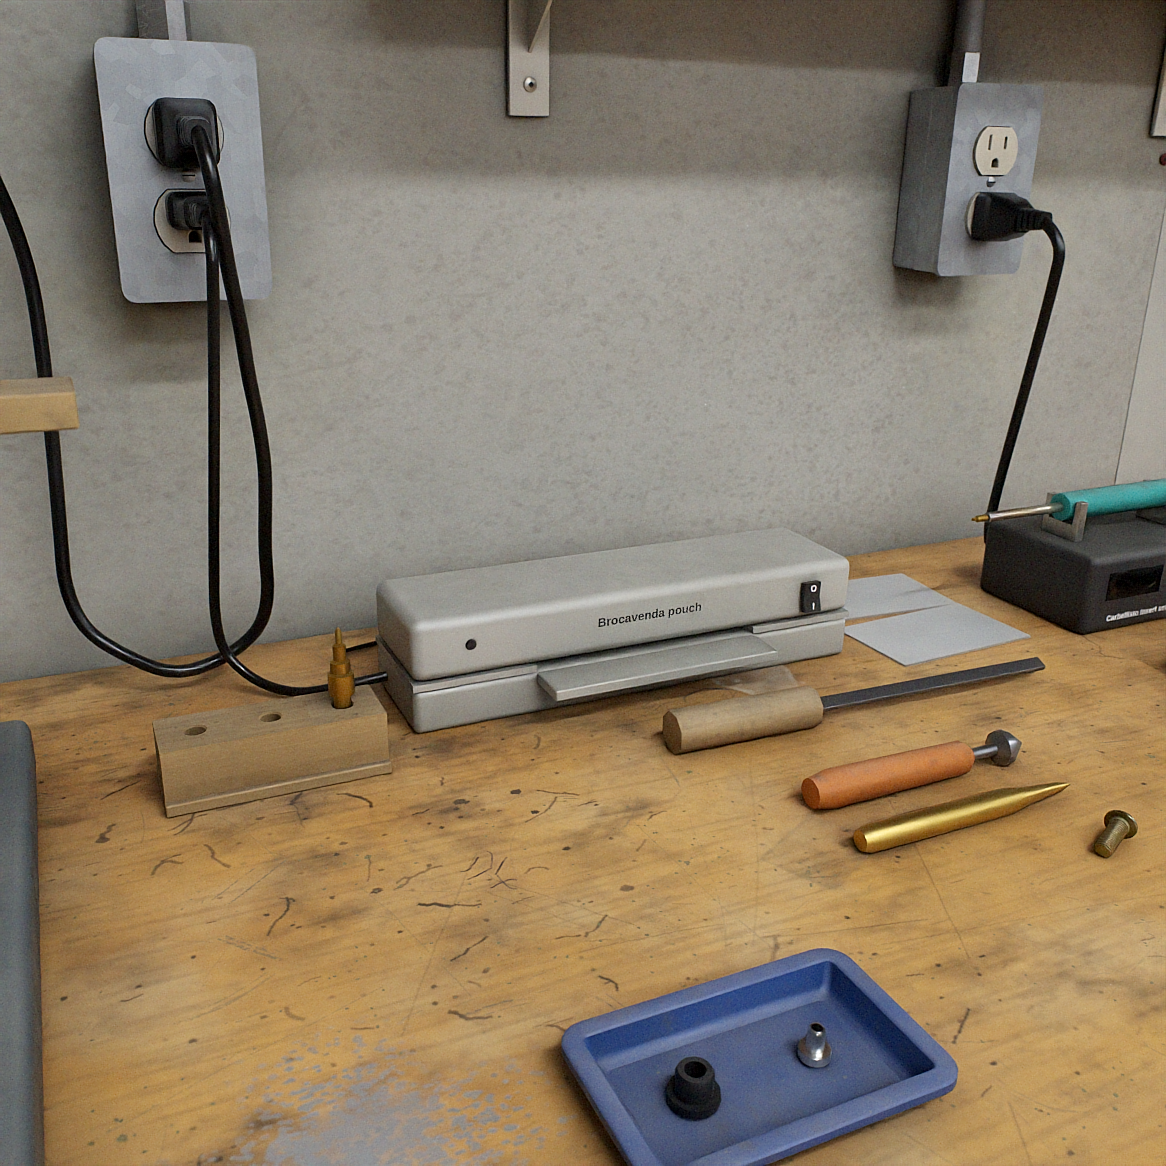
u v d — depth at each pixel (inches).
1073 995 15.56
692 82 26.52
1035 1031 14.90
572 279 26.84
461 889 17.61
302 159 23.54
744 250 28.49
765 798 20.26
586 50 25.25
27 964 14.32
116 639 25.10
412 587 23.28
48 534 23.82
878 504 32.95
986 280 31.97
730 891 17.67
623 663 23.34
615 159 26.34
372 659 25.62
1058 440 35.13
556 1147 13.04
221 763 19.59
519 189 25.63
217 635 23.29
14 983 13.89
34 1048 13.16
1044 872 18.26
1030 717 23.40
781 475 31.18
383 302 25.17
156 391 23.80
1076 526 27.91
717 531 30.89
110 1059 14.21
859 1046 14.44
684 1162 12.73
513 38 24.29
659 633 23.86
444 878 17.88
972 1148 13.11
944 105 27.95
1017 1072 14.22
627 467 29.09
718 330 28.91
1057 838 19.19
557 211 26.16
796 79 27.59
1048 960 16.24
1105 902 17.54
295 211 23.81
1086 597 27.12
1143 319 34.99
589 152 26.03
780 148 28.00
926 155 28.75
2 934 14.73
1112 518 29.95
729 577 24.26
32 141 21.47
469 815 19.60
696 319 28.55
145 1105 13.53
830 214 29.19
